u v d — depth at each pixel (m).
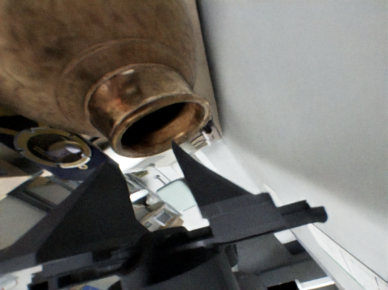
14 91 0.062
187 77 0.098
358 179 0.116
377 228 0.140
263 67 0.123
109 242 0.072
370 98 0.070
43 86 0.062
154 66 0.073
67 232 0.056
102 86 0.068
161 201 2.405
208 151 1.291
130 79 0.069
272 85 0.130
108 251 0.069
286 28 0.082
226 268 0.062
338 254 0.366
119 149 0.098
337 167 0.129
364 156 0.096
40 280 0.070
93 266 0.069
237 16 0.109
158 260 0.054
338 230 0.246
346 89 0.077
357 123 0.084
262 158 0.382
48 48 0.052
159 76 0.074
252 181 1.484
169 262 0.055
